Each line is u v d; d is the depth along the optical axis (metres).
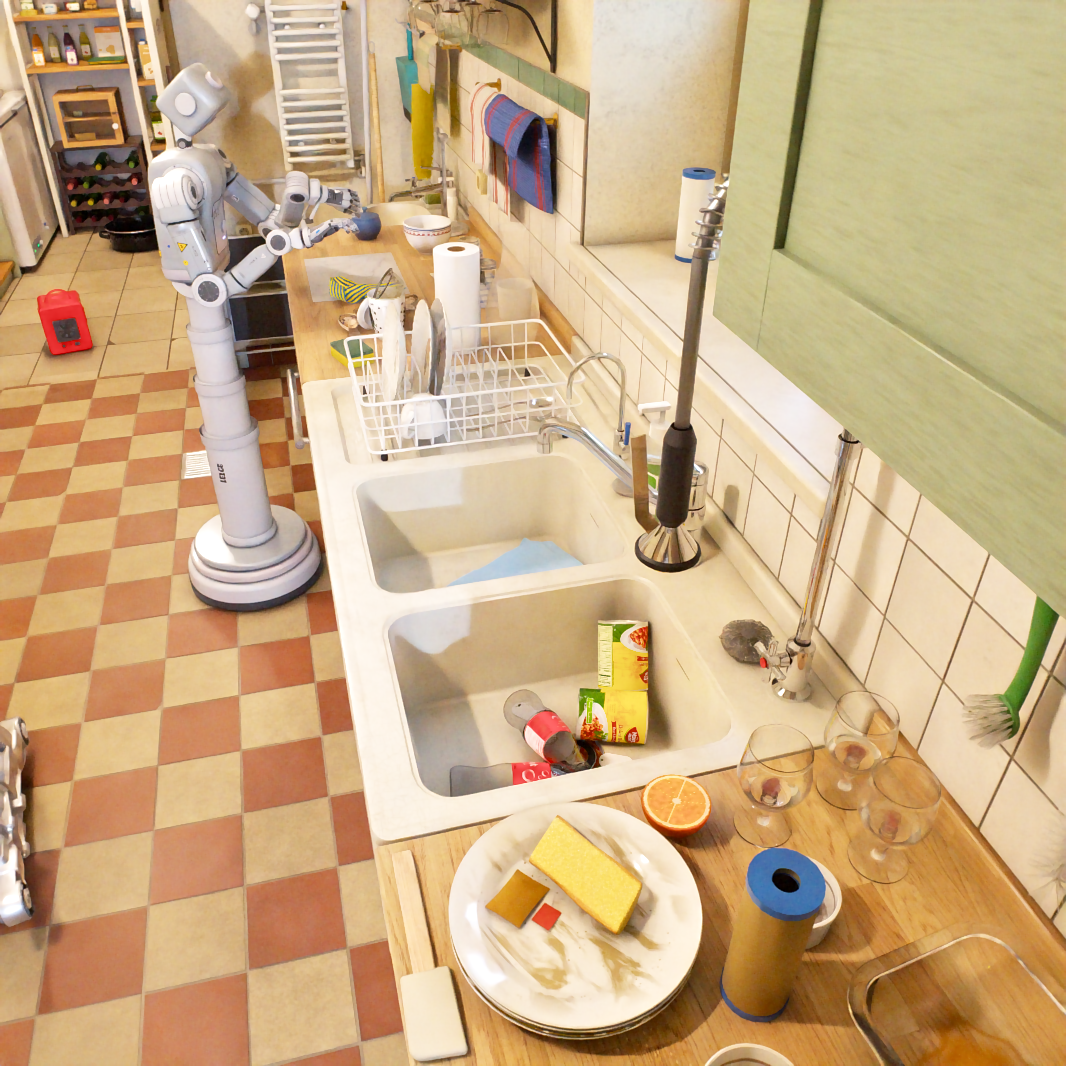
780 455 1.194
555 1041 0.806
